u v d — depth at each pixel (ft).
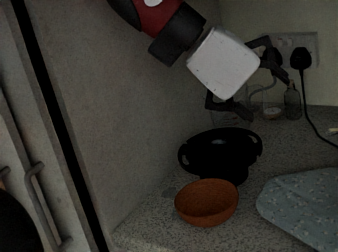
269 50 2.597
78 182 5.874
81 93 2.678
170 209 3.078
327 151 3.282
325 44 3.660
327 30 3.597
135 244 2.898
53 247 2.776
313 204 2.548
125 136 3.039
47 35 2.436
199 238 2.761
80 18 2.624
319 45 3.690
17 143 2.573
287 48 3.738
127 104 3.031
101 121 2.837
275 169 3.227
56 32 2.486
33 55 5.135
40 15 2.387
